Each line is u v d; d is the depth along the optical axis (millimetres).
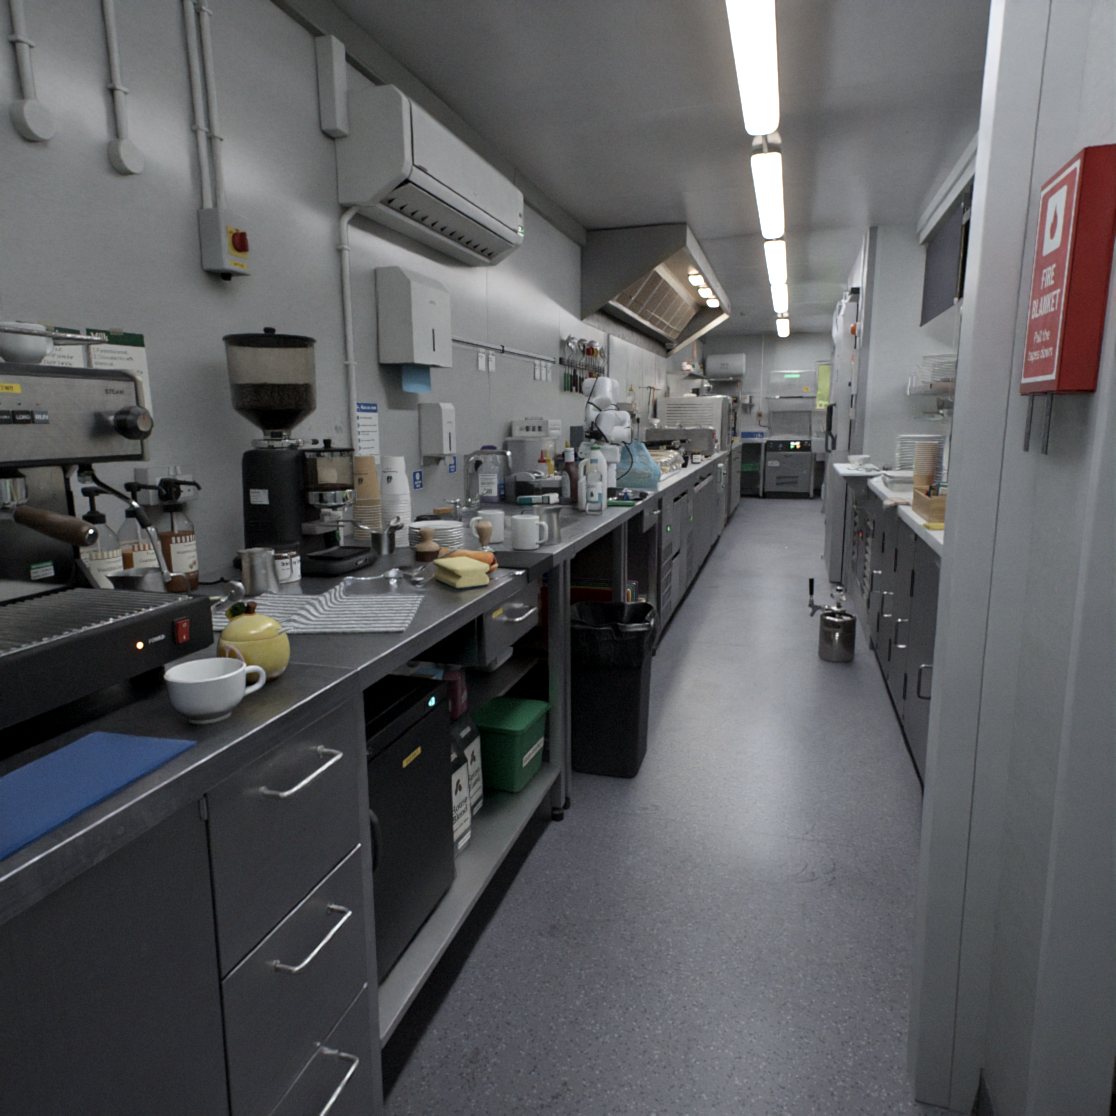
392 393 2820
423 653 1762
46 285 1517
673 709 3416
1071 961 1100
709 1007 1711
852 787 2699
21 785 816
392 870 1515
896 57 2725
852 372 5492
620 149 3602
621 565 3216
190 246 1864
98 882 763
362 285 2598
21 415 950
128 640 1017
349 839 1204
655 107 3120
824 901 2075
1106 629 1016
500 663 3244
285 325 2217
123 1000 801
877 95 3042
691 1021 1672
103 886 769
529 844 2354
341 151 2410
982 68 2828
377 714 1533
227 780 932
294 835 1066
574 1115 1455
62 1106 740
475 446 3582
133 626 1024
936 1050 1455
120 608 1070
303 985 1104
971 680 1327
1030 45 1158
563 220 4636
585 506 3094
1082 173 990
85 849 735
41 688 903
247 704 1044
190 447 1887
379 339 2702
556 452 4829
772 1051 1595
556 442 4820
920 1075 1472
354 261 2547
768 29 2363
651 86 2923
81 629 974
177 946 868
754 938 1931
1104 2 1082
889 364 5261
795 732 3163
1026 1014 1208
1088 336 1017
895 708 3414
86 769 851
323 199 2370
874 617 3940
